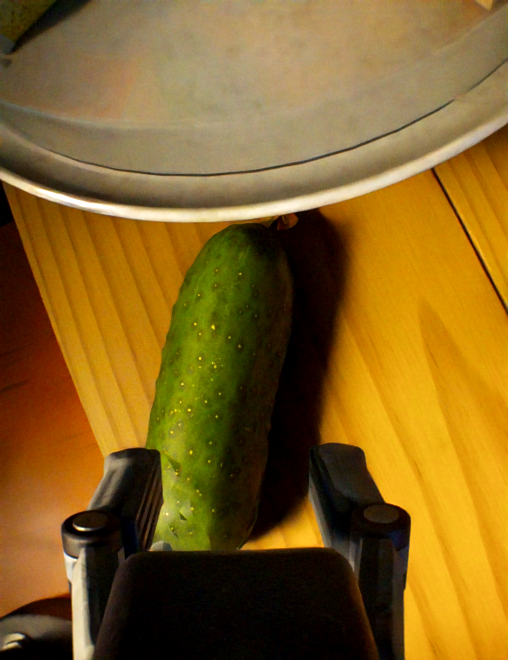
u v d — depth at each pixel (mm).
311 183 181
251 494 253
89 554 115
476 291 279
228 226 272
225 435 245
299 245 294
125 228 308
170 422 246
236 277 250
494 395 272
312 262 292
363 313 285
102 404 299
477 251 282
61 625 414
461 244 282
